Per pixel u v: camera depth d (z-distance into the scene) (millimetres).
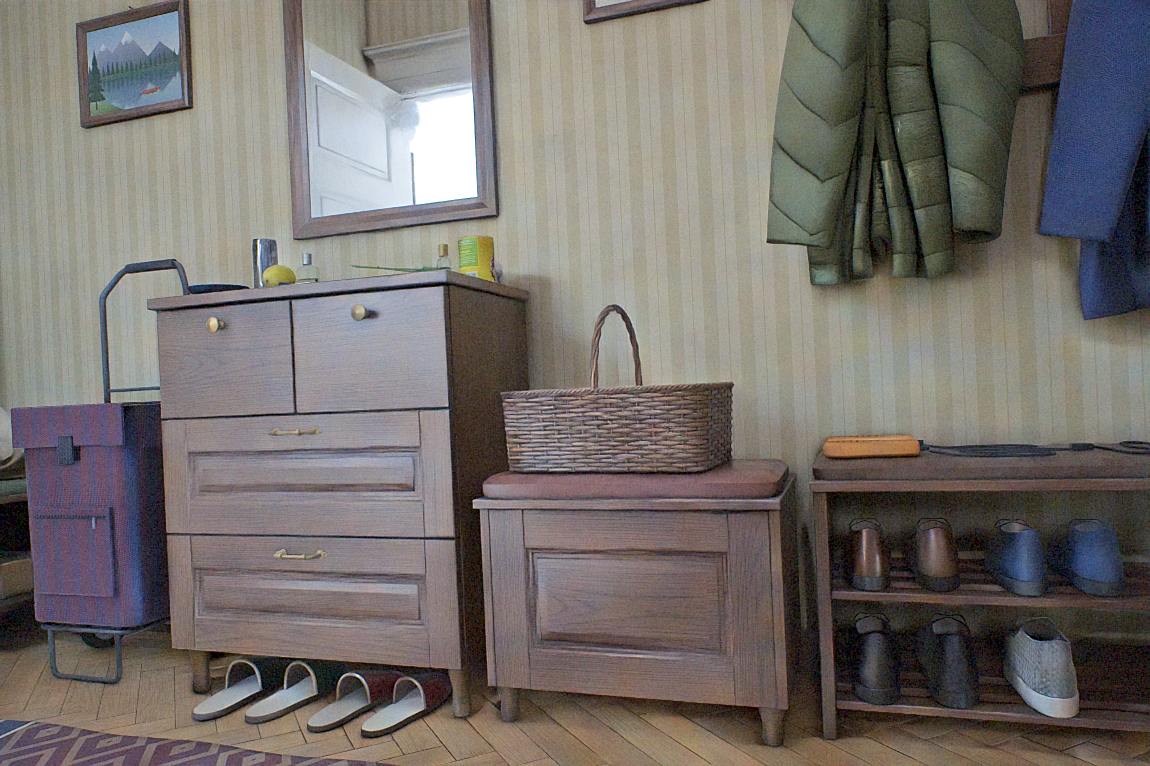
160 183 2227
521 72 1887
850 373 1669
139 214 2252
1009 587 1326
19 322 2402
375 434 1561
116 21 2249
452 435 1517
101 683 1838
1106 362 1525
